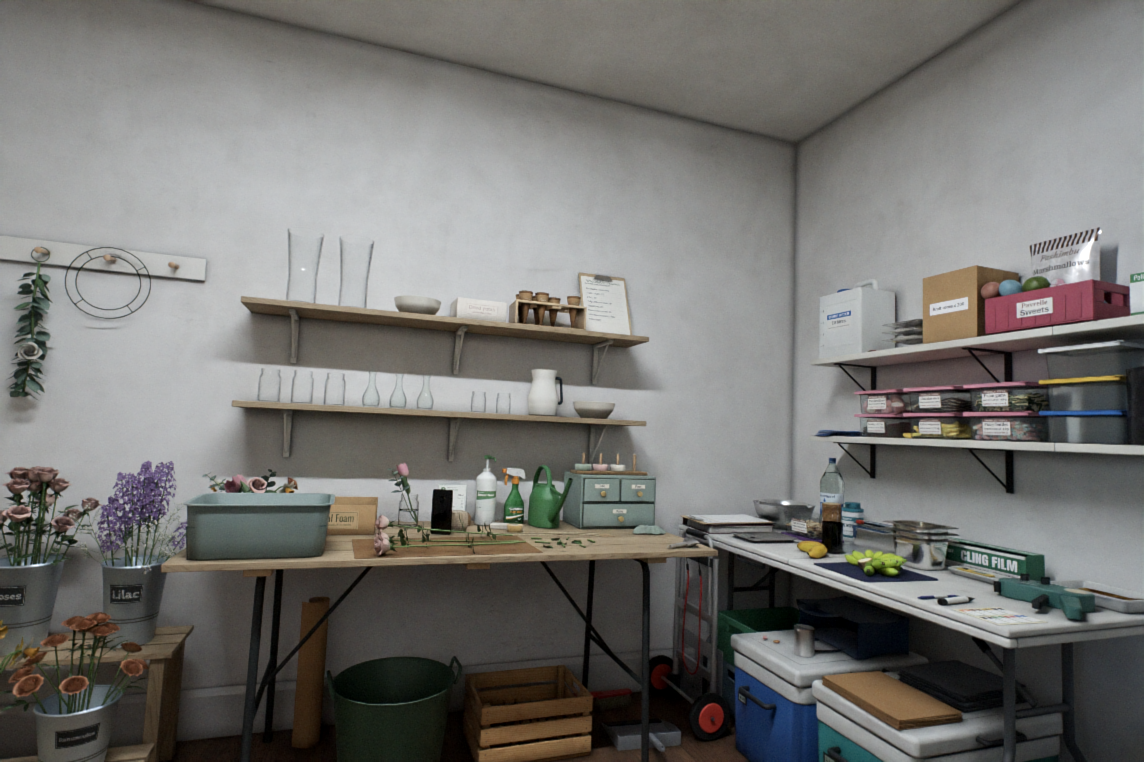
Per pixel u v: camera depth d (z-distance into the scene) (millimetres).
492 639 2548
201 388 2252
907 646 2173
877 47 2409
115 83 2219
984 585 1822
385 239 2500
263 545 1670
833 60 2503
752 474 3013
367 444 2431
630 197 2881
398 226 2520
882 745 1643
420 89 2583
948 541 2003
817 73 2597
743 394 3023
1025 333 1812
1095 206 1870
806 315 3063
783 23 2294
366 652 2385
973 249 2239
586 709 2170
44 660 1767
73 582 2092
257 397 2311
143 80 2248
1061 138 1976
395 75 2552
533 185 2725
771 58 2508
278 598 2179
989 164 2202
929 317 2142
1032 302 1814
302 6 2315
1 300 2072
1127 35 1820
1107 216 1838
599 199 2827
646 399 2847
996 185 2172
